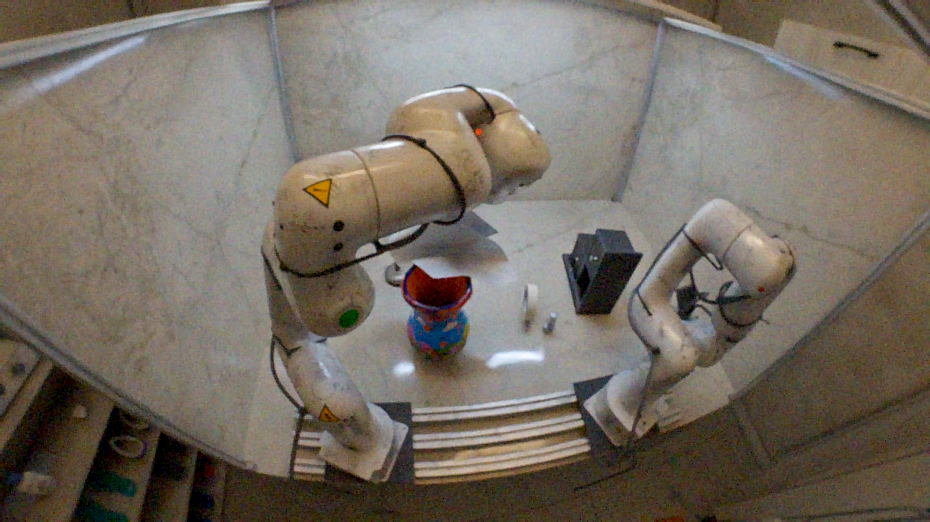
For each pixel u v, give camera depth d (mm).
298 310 251
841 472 375
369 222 231
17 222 142
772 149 494
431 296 706
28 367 332
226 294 581
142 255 338
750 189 583
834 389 679
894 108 212
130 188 311
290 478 327
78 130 208
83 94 205
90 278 235
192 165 467
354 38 782
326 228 210
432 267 599
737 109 579
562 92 951
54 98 168
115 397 231
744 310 375
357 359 731
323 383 366
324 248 217
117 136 274
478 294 893
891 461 271
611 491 1060
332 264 232
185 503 680
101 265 255
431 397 667
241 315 635
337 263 236
